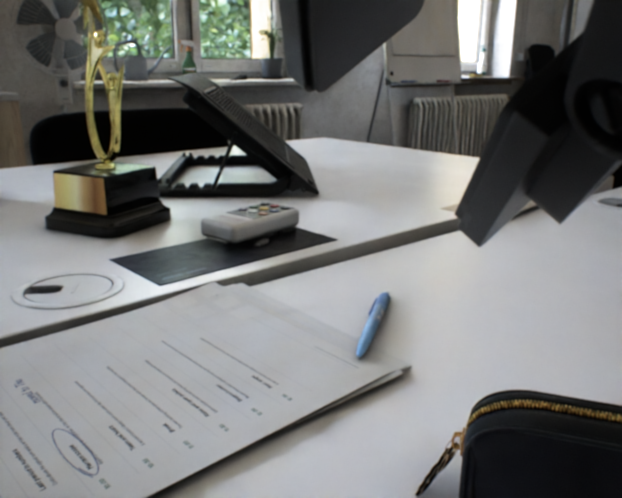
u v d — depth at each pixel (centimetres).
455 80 393.2
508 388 40.4
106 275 58.3
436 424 36.3
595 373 42.5
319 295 56.4
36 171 114.5
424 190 99.8
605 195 101.0
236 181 106.2
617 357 44.8
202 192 93.1
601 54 5.9
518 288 58.6
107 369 41.2
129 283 56.8
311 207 87.4
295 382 39.8
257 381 39.9
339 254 68.3
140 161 127.0
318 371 41.2
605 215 87.4
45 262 62.6
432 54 377.1
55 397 37.8
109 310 50.9
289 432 35.4
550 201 9.3
